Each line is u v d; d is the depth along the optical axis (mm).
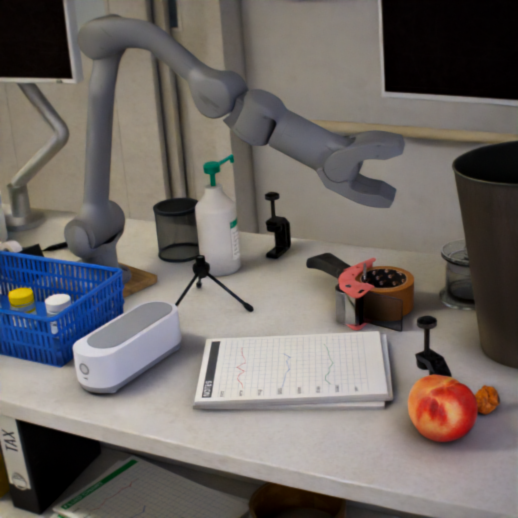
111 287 1789
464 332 1575
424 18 1560
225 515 1560
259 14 3381
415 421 1287
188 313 1712
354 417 1371
